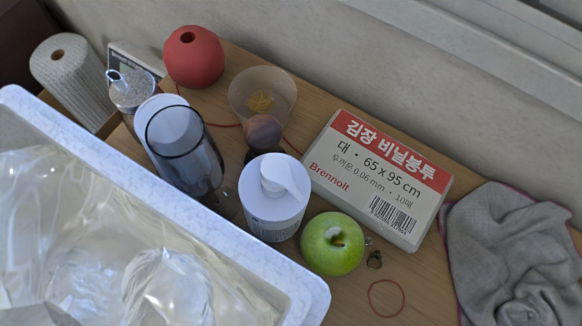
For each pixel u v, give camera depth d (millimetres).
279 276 245
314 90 569
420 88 473
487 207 467
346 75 540
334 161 485
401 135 539
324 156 488
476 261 448
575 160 412
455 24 353
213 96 561
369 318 435
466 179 512
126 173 274
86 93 945
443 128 511
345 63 519
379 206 462
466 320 432
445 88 447
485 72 392
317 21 479
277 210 354
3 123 313
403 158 490
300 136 535
